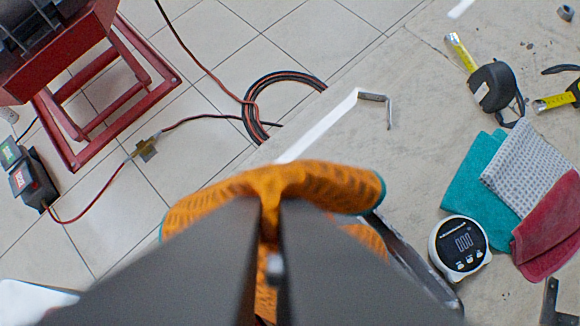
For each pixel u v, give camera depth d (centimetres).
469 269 39.1
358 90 49.5
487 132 48.3
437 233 40.9
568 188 40.5
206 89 157.7
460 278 39.0
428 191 45.5
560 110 49.2
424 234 43.4
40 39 70.8
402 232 43.7
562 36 54.9
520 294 39.7
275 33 168.1
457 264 39.4
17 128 156.5
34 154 149.3
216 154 145.6
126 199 139.9
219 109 153.5
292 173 9.8
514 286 40.2
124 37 173.2
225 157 144.9
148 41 171.1
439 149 47.6
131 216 137.2
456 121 49.1
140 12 179.5
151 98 154.0
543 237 39.8
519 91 50.4
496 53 53.5
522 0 58.2
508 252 41.5
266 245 10.1
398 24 167.6
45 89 137.4
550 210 39.5
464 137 48.1
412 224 44.0
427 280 40.1
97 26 77.4
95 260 130.9
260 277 14.1
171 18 175.9
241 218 7.0
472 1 58.0
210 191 13.1
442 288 38.4
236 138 147.9
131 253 131.6
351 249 5.3
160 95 154.7
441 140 48.1
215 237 5.5
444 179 46.0
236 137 148.0
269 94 155.1
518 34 55.0
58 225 136.8
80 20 72.7
